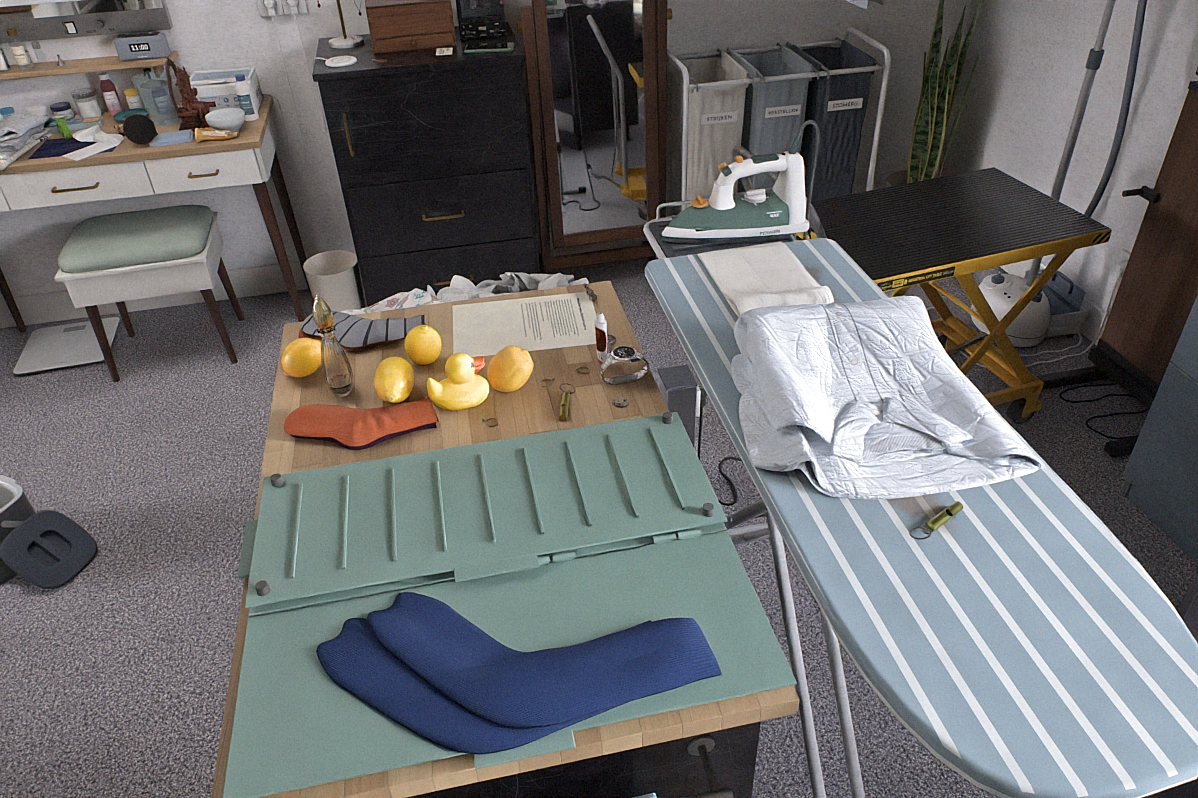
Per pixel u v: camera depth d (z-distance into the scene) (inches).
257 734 35.43
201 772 71.93
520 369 52.97
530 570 42.01
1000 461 45.61
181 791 70.66
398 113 108.28
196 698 77.62
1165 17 99.07
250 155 106.56
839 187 131.23
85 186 104.65
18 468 103.93
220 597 86.89
